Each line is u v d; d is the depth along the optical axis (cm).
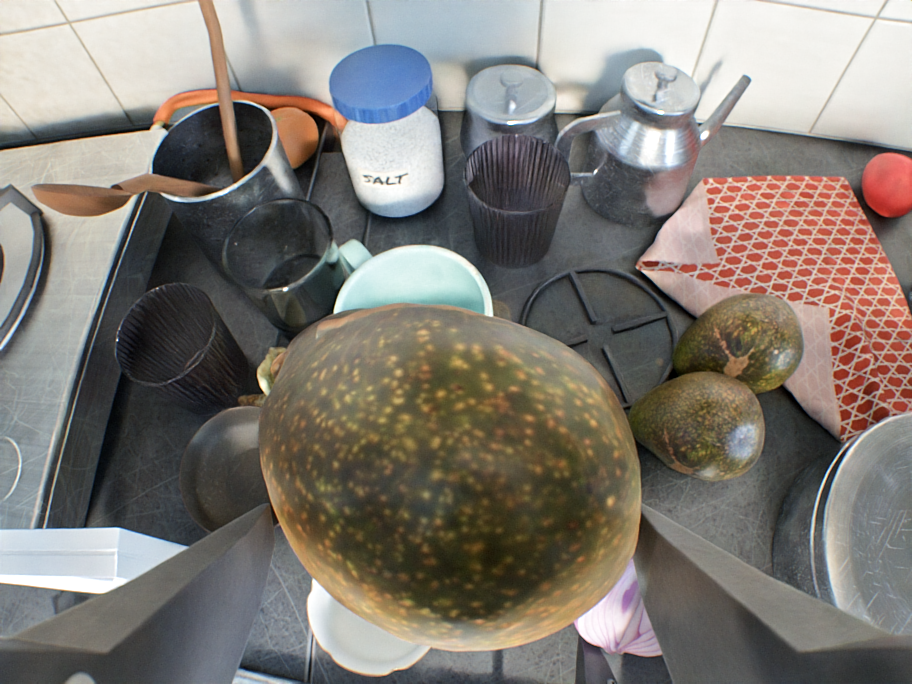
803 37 43.6
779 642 6.9
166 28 47.0
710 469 35.1
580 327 46.2
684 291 46.0
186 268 50.5
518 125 44.3
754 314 37.1
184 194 36.8
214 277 49.9
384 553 9.0
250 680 35.0
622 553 9.9
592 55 49.1
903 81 45.5
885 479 32.4
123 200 27.1
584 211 50.8
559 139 43.1
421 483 8.8
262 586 11.3
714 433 34.3
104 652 6.5
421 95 40.5
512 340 10.4
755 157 53.0
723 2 41.9
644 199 46.3
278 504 10.7
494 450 8.9
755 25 43.4
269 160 39.4
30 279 39.6
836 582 30.2
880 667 5.2
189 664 8.4
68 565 23.8
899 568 30.1
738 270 47.5
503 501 8.7
